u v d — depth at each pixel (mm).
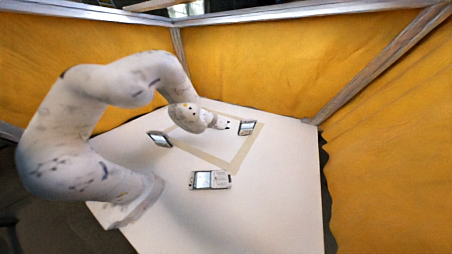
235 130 584
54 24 346
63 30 363
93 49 432
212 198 330
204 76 792
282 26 436
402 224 177
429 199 170
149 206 310
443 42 262
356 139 361
